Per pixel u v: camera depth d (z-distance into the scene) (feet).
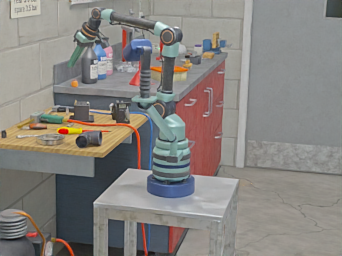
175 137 7.173
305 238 12.278
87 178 10.774
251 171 16.311
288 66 15.832
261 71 16.002
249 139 16.440
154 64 13.144
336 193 14.850
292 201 14.249
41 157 8.610
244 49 15.924
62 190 10.924
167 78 7.478
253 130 16.367
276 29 15.704
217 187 7.958
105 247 7.471
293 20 15.571
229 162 16.682
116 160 10.590
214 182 8.143
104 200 7.404
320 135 16.025
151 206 7.258
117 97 10.352
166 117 7.521
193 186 7.692
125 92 10.269
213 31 16.047
